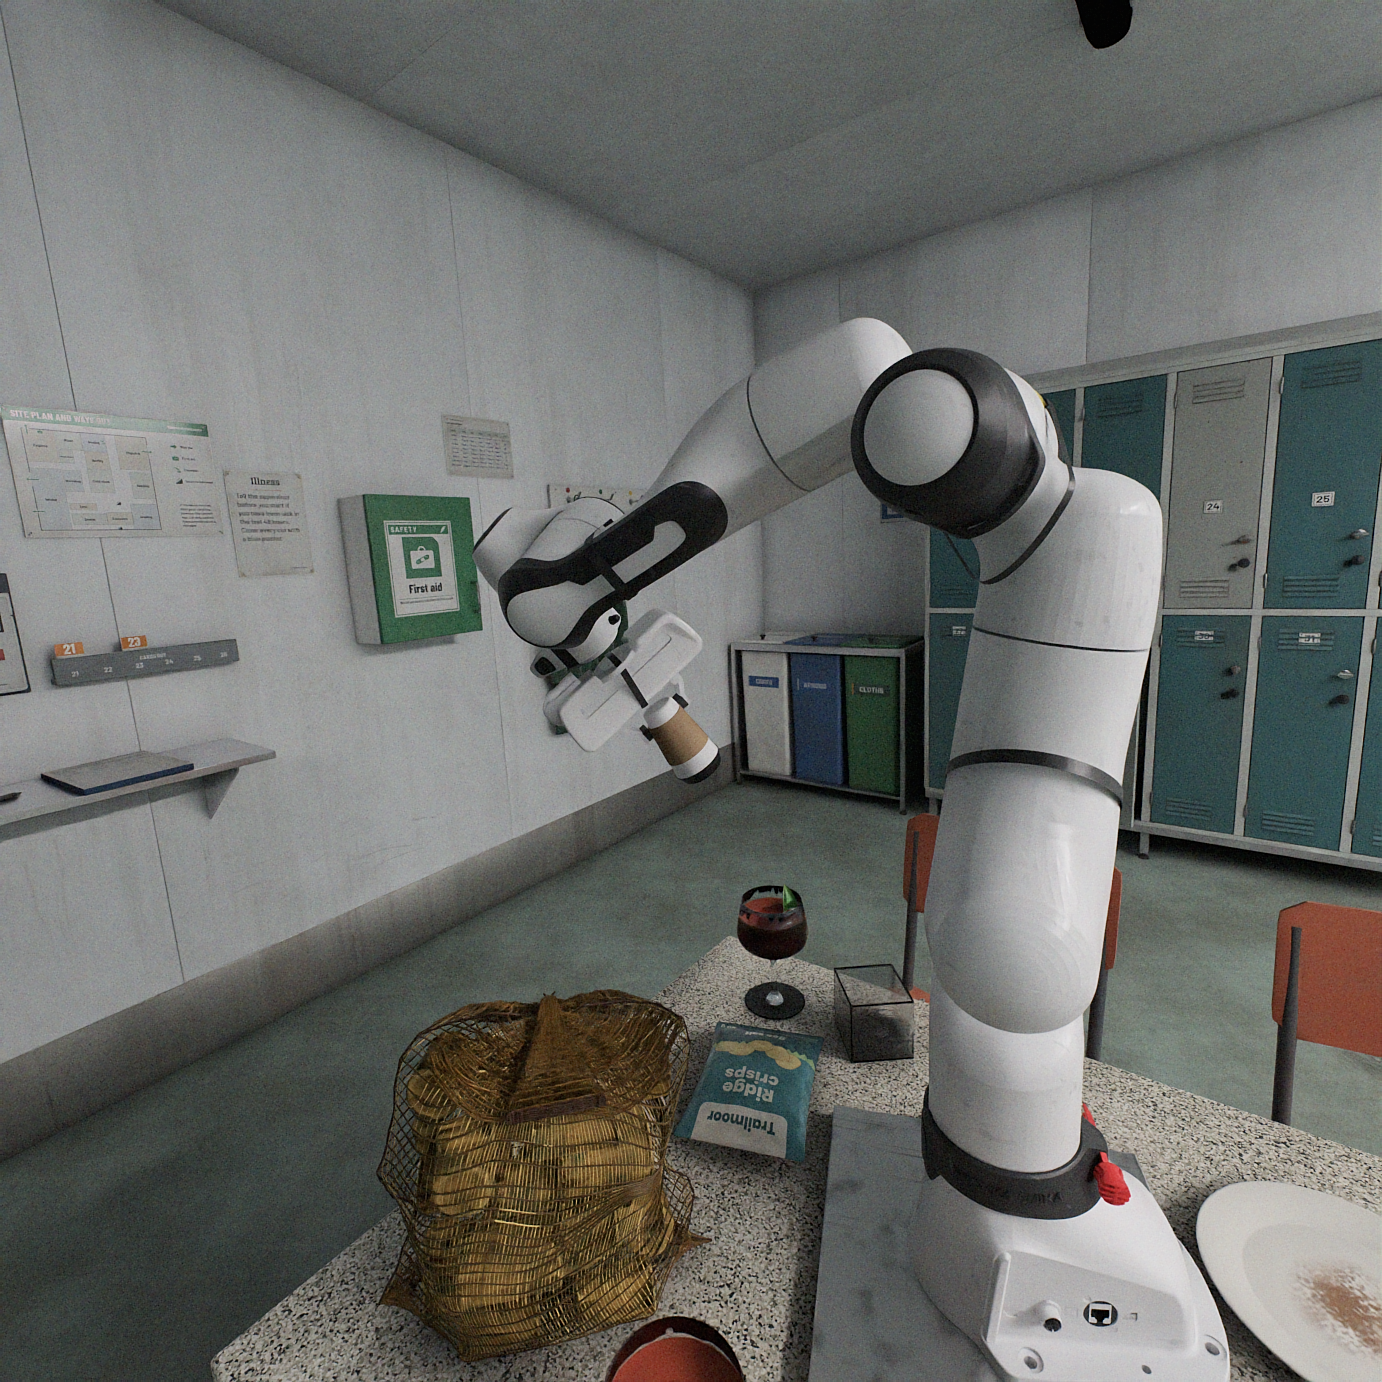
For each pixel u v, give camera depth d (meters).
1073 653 0.441
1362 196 2.551
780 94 2.300
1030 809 0.453
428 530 2.315
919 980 2.209
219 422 1.972
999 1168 0.518
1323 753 2.525
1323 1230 0.609
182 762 1.725
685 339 3.589
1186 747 2.771
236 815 2.067
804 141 2.574
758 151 2.622
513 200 2.707
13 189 1.617
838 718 3.729
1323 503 2.415
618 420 3.238
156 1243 1.470
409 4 1.850
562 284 2.925
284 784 2.169
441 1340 0.568
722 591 3.989
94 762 1.772
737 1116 0.734
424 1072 0.537
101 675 1.753
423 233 2.422
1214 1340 0.518
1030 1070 0.505
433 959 2.477
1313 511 2.435
